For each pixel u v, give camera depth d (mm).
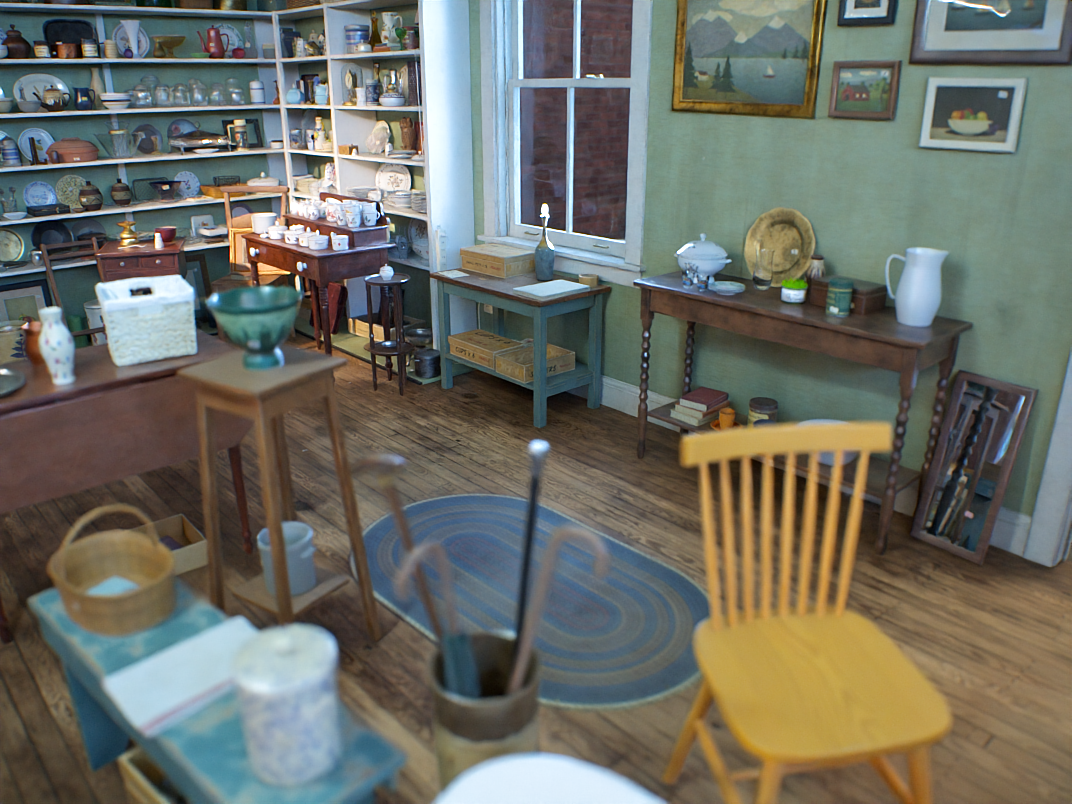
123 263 4383
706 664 1652
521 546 2945
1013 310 2711
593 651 2396
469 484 3413
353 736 1470
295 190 5662
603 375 4220
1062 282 2581
